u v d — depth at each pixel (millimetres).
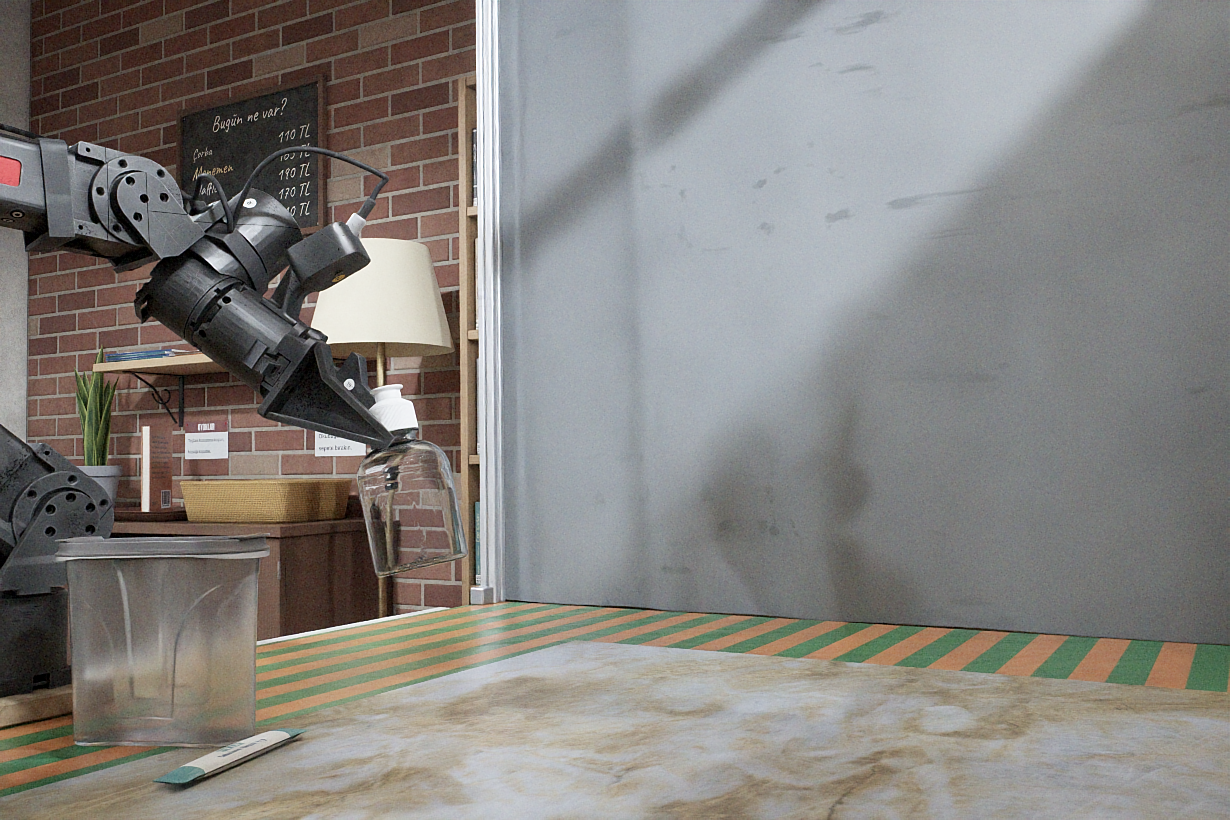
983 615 959
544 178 1201
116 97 3815
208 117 3558
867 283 1018
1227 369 869
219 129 3530
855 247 1024
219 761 527
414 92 3138
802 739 580
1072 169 929
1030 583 936
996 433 955
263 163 749
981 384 963
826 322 1032
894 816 452
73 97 3936
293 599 2793
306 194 3326
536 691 713
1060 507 923
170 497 3371
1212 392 873
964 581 967
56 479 680
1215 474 869
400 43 3169
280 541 2764
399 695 706
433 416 3063
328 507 3022
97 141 3863
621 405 1151
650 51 1138
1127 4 914
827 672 763
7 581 649
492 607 1148
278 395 711
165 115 3679
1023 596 940
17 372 3991
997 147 961
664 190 1124
